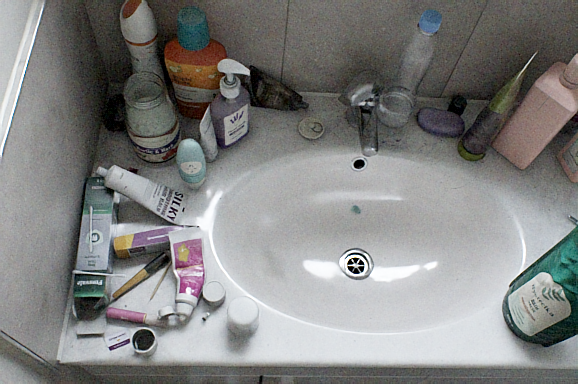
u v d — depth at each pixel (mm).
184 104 934
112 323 793
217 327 803
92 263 788
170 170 919
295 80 987
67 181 781
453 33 889
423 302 955
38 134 670
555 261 721
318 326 816
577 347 833
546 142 899
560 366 822
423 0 829
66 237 784
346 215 1036
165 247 840
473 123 941
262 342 798
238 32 883
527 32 888
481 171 970
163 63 946
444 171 972
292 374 925
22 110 621
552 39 902
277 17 856
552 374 944
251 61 943
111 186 825
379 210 1037
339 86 1002
